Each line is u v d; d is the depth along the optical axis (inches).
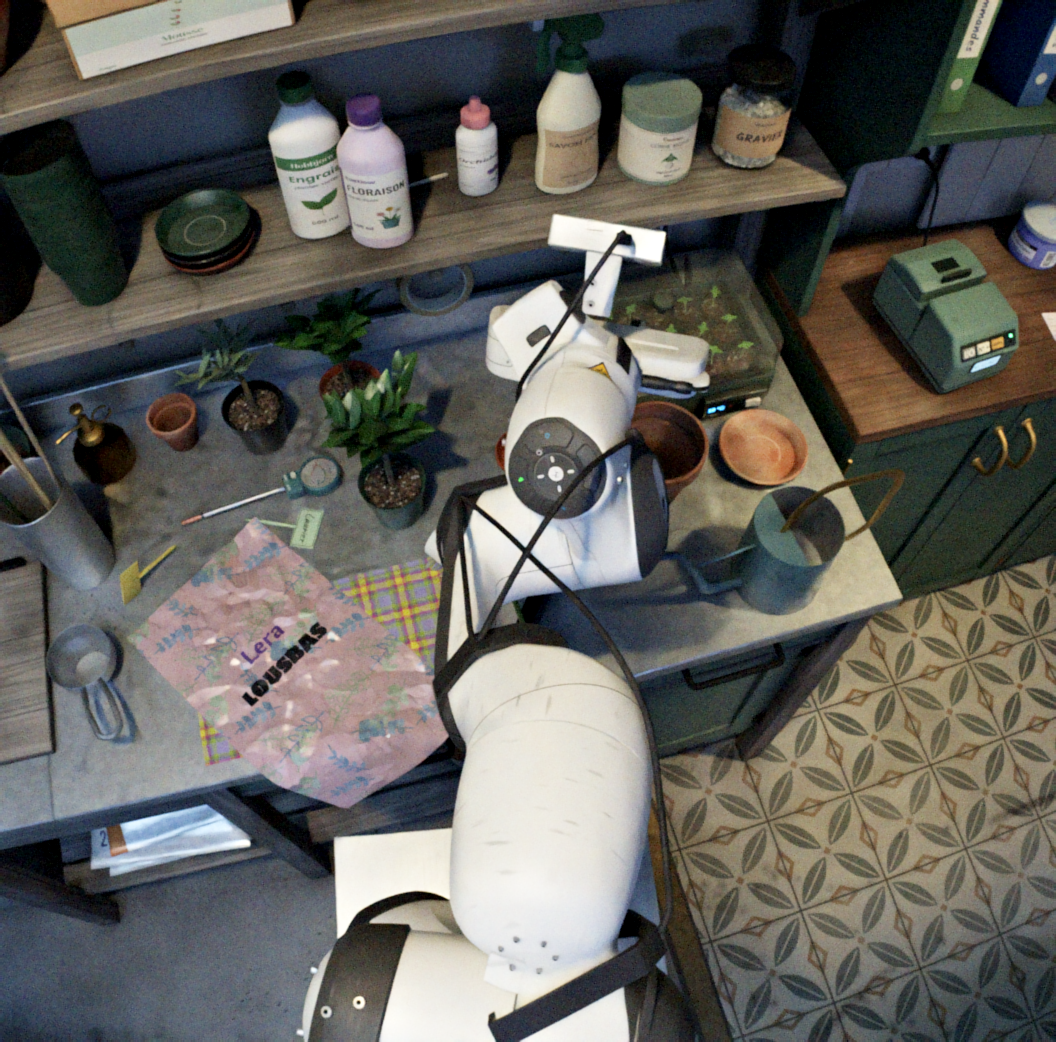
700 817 76.32
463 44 41.65
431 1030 17.50
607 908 17.74
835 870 73.99
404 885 45.15
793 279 55.34
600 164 44.43
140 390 53.47
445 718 23.60
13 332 39.39
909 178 57.58
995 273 58.62
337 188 39.90
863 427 52.32
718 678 51.12
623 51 44.26
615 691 21.20
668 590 49.08
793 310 56.44
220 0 29.07
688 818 76.28
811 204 50.69
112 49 29.10
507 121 44.60
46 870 67.84
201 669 46.63
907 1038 67.16
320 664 46.86
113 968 69.46
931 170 52.12
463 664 23.07
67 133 34.74
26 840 48.47
